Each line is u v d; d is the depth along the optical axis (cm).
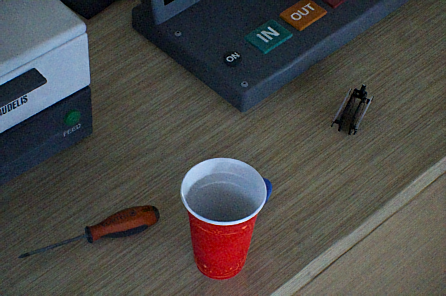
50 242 116.5
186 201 108.5
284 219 119.6
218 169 110.9
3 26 113.0
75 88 118.8
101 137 126.1
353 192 122.4
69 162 123.5
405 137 127.9
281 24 134.5
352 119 125.7
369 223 121.1
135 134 126.6
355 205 121.2
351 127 125.8
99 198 120.5
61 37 112.6
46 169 122.8
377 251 128.7
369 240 124.7
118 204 120.0
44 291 112.5
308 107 130.3
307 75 133.7
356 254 124.3
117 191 121.2
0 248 115.7
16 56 110.4
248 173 110.2
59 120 120.2
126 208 117.1
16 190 120.7
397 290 142.5
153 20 132.9
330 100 131.2
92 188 121.3
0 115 113.3
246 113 129.3
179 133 126.9
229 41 132.3
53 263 114.8
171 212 119.6
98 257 115.5
